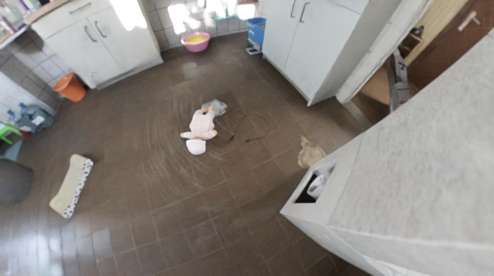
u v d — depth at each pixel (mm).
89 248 462
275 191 684
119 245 501
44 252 379
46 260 360
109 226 541
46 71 750
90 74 865
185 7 1081
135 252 497
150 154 760
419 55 1093
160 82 1077
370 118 950
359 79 781
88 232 503
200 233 575
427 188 105
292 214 476
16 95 545
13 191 416
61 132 810
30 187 544
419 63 1151
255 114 919
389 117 285
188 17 1161
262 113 925
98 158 724
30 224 430
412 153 158
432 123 140
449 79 127
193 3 1081
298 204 501
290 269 497
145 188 661
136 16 750
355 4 381
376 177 216
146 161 739
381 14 409
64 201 524
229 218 616
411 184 132
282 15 765
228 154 778
